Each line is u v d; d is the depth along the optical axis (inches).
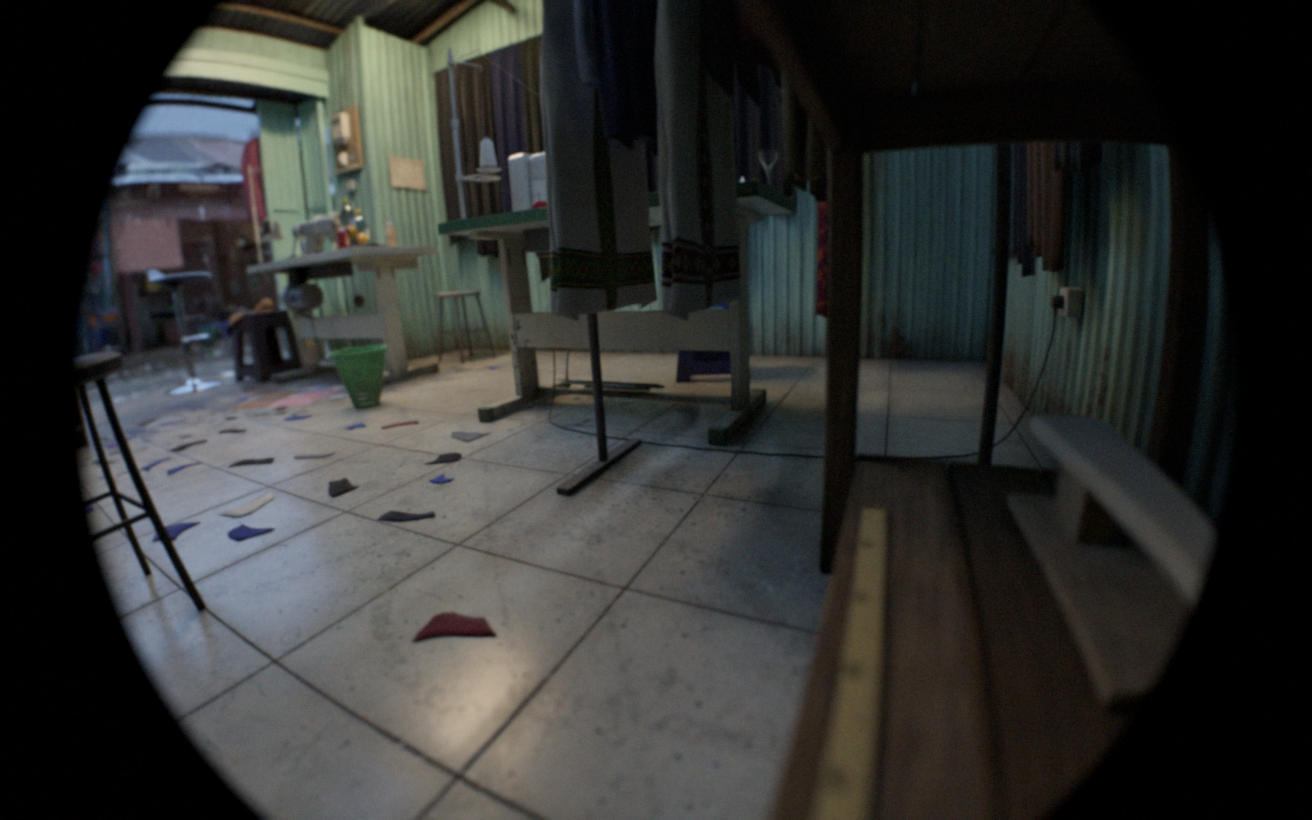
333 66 128.23
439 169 150.16
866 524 23.26
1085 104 22.93
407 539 42.04
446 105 137.32
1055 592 17.10
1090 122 23.05
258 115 126.38
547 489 51.11
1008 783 10.51
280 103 131.05
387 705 24.40
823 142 33.20
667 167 37.82
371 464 60.62
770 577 34.55
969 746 11.79
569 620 31.19
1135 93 21.47
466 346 161.92
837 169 28.43
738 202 58.07
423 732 22.79
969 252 97.56
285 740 21.57
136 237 256.06
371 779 19.99
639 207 54.62
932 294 102.58
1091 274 44.45
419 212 145.15
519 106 128.22
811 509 43.92
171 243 277.10
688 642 28.77
